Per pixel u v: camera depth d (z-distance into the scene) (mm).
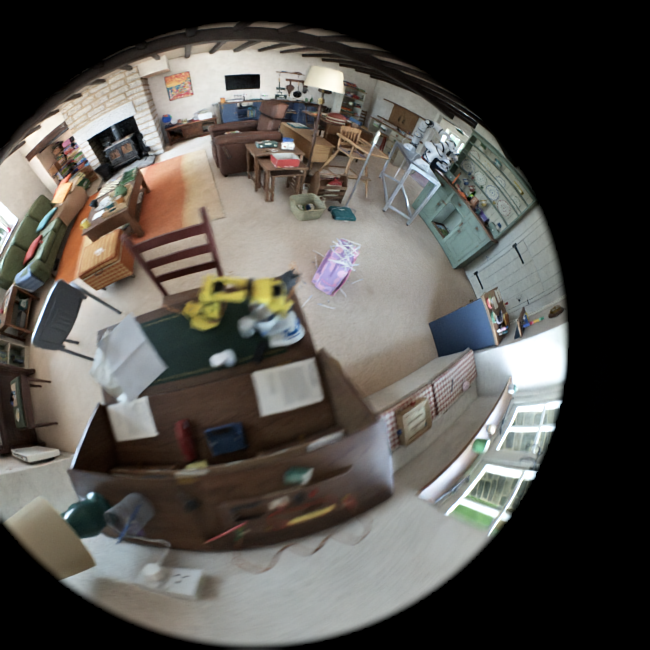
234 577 170
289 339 634
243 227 1702
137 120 1391
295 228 1698
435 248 1724
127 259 1402
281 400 599
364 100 1469
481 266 1291
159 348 644
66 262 1715
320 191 1619
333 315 1473
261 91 1708
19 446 690
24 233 1162
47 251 1388
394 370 1353
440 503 319
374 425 336
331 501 281
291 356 634
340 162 2160
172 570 161
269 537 272
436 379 844
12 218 880
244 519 268
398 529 175
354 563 141
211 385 613
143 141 1927
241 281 438
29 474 458
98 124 1028
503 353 549
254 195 1838
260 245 1642
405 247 1686
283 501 285
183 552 252
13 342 1119
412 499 239
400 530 169
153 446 557
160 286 962
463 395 832
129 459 537
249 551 260
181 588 110
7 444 521
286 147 1353
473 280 1530
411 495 254
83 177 1957
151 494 298
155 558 207
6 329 1095
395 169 2311
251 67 1022
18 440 777
